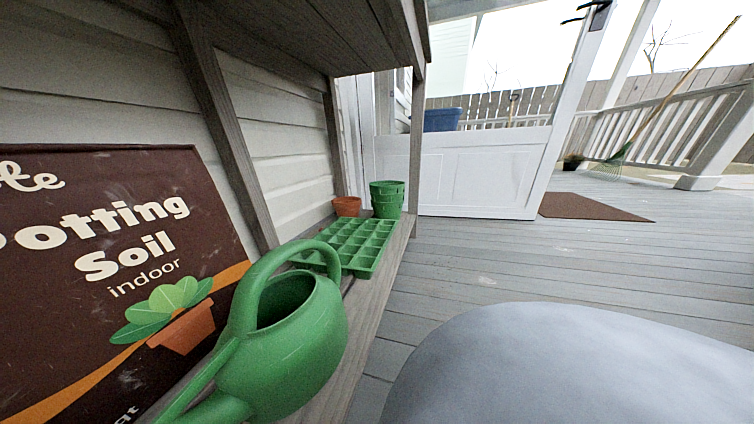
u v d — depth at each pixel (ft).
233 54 1.379
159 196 0.767
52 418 0.577
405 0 1.016
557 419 0.344
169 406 0.500
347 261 1.642
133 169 0.705
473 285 2.046
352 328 1.113
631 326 0.525
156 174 0.765
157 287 0.774
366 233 2.088
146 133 1.075
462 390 0.398
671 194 4.753
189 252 0.872
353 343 1.027
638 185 5.739
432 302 1.838
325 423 0.733
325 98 2.488
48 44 0.789
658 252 2.454
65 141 0.845
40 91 0.782
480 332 0.526
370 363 1.344
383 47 1.763
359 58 1.960
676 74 8.963
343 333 0.958
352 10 1.270
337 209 2.632
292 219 2.259
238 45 1.365
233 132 1.339
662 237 2.805
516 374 0.418
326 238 2.045
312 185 2.558
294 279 1.076
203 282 0.941
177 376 0.876
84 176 0.607
